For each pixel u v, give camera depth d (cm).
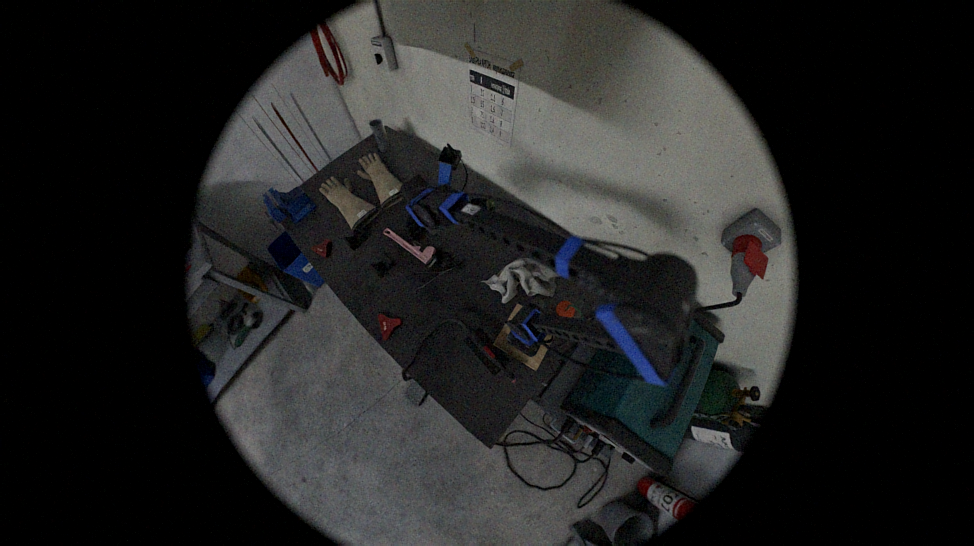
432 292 78.1
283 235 140.9
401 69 81.3
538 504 118.9
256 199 128.2
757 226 37.8
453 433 134.6
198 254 77.7
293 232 85.4
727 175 40.1
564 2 35.3
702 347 54.6
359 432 130.9
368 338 154.6
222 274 90.4
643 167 53.9
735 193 41.2
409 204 42.6
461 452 130.3
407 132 117.8
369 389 141.8
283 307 143.6
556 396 90.0
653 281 19.3
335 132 147.4
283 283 166.7
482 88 67.2
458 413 64.2
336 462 122.1
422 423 135.9
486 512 116.4
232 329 133.7
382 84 96.9
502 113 70.6
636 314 18.8
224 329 133.7
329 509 109.3
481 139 86.9
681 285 18.4
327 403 136.1
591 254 25.1
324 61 95.0
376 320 73.6
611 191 66.4
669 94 37.5
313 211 89.6
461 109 80.6
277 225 153.1
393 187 90.4
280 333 151.4
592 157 62.3
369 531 106.6
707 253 56.8
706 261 58.6
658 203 58.1
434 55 66.8
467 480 123.8
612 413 54.6
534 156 76.6
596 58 41.4
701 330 62.7
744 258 37.1
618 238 78.2
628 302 19.7
